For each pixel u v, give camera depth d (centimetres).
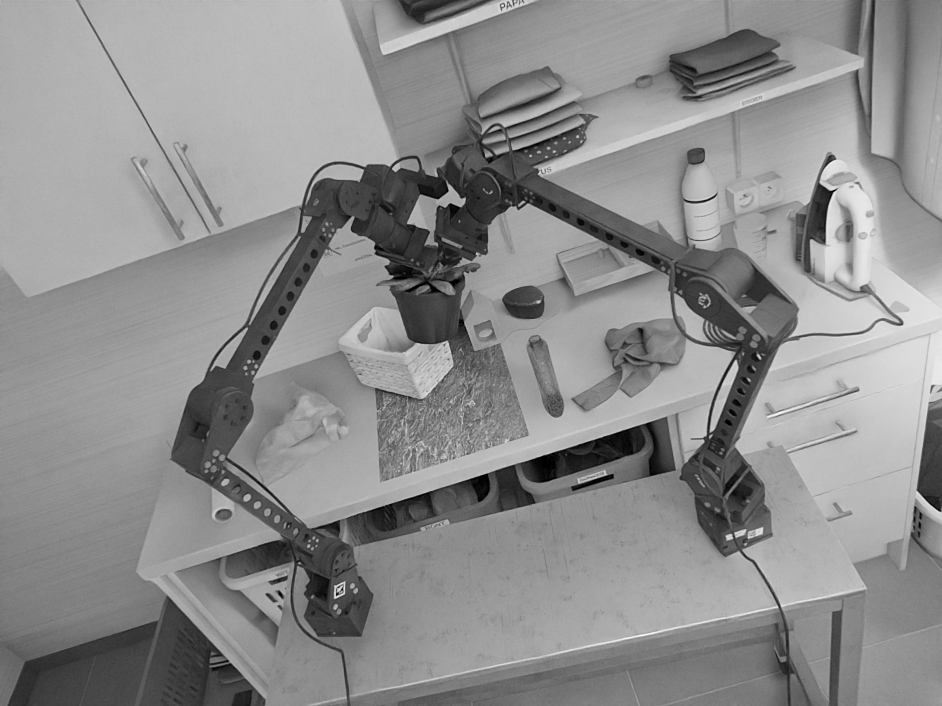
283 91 126.7
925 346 150.6
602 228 99.3
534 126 142.9
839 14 165.1
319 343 197.1
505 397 162.4
